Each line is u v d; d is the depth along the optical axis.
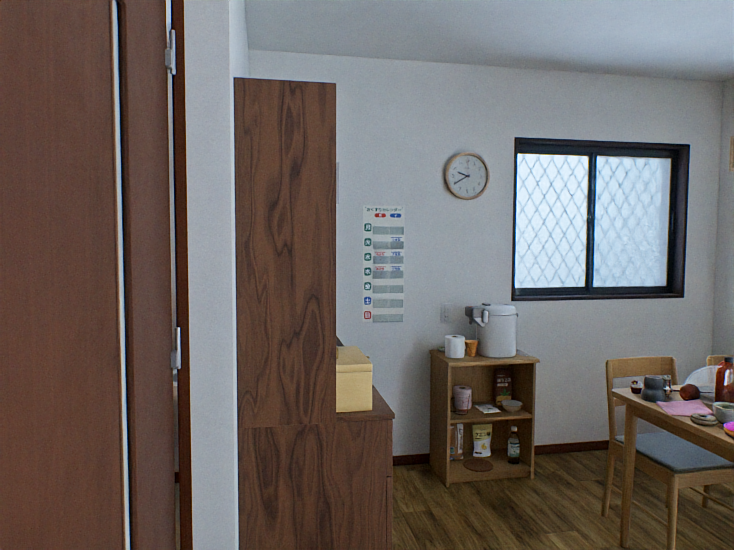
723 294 3.485
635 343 3.468
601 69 3.236
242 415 1.490
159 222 1.137
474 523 2.559
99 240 0.722
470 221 3.209
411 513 2.650
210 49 1.272
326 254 1.507
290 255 1.488
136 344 0.925
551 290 3.459
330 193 1.498
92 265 0.692
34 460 0.514
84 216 0.663
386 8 2.391
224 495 1.341
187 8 1.257
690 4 2.339
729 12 2.420
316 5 2.362
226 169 1.295
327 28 2.620
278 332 1.495
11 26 0.474
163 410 1.165
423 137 3.125
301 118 1.471
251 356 1.485
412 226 3.144
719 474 2.231
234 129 1.440
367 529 1.578
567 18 2.492
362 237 3.093
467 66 3.148
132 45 0.913
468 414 3.020
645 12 2.423
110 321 0.771
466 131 3.171
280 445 1.515
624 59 3.055
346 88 3.025
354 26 2.594
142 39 0.989
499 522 2.569
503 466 3.048
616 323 3.434
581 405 3.422
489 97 3.185
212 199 1.293
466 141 3.175
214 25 1.271
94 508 0.693
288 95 1.461
